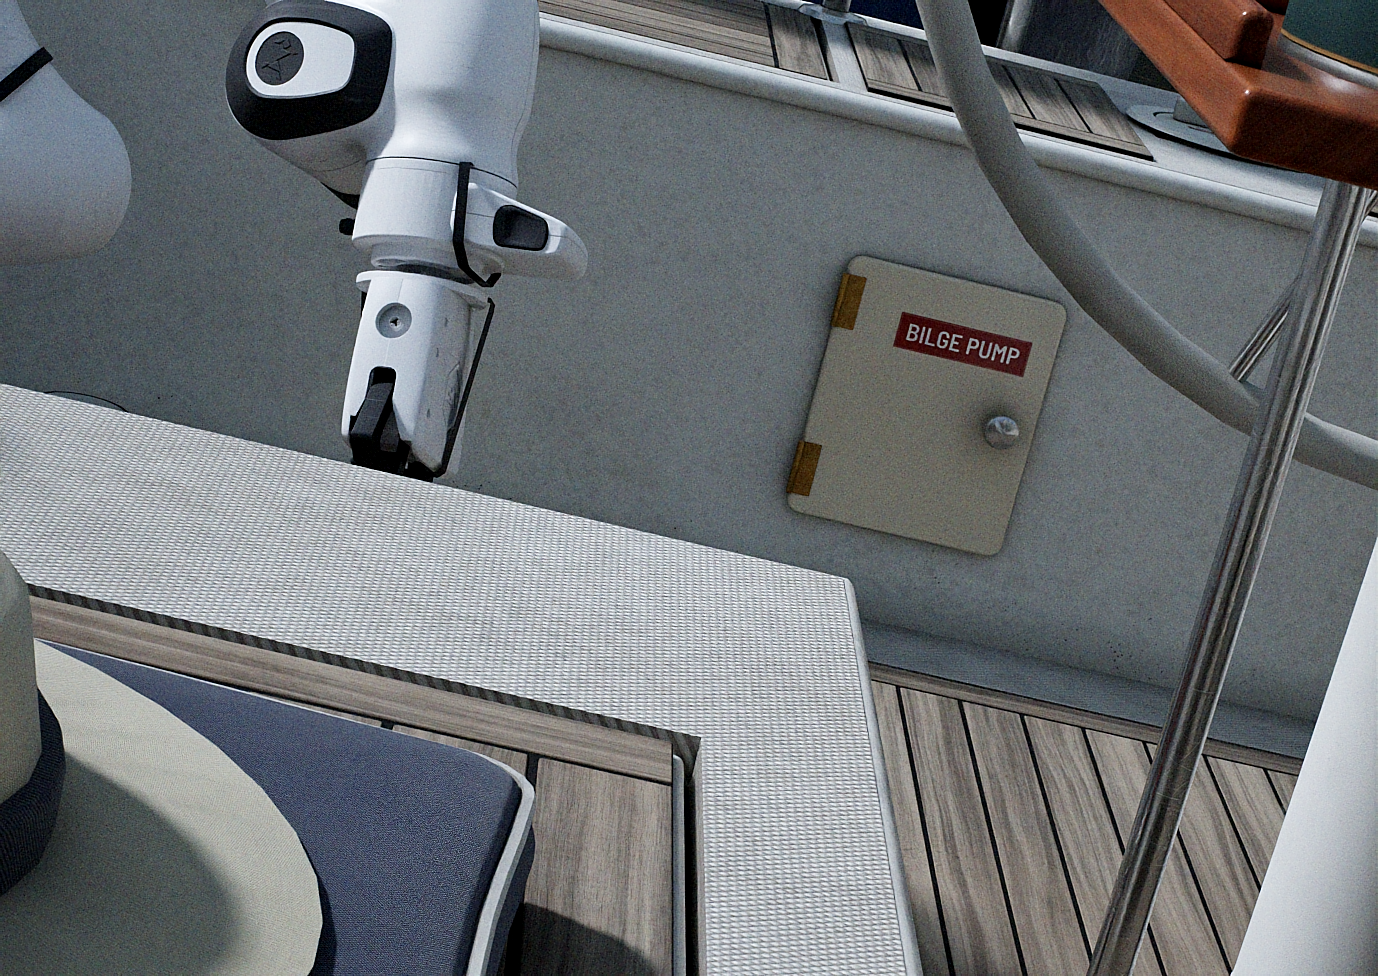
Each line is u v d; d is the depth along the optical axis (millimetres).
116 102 2729
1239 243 2773
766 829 1135
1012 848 2420
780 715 1248
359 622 1233
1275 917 1963
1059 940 2273
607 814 1114
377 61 1919
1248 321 2791
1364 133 991
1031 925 2287
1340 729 1928
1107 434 2817
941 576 2850
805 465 2811
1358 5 1059
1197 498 2833
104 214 2124
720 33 2869
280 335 2786
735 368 2798
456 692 1199
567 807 1111
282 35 1936
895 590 2853
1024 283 2780
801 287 2779
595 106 2735
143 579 1220
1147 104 3102
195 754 921
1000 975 2191
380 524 1350
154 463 1353
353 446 1856
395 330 1892
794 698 1270
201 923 815
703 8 2991
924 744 2589
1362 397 2810
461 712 1171
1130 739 2721
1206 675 1826
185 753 919
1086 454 2822
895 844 1157
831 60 2898
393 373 1886
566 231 1896
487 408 2805
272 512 1331
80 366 2791
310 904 848
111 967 778
